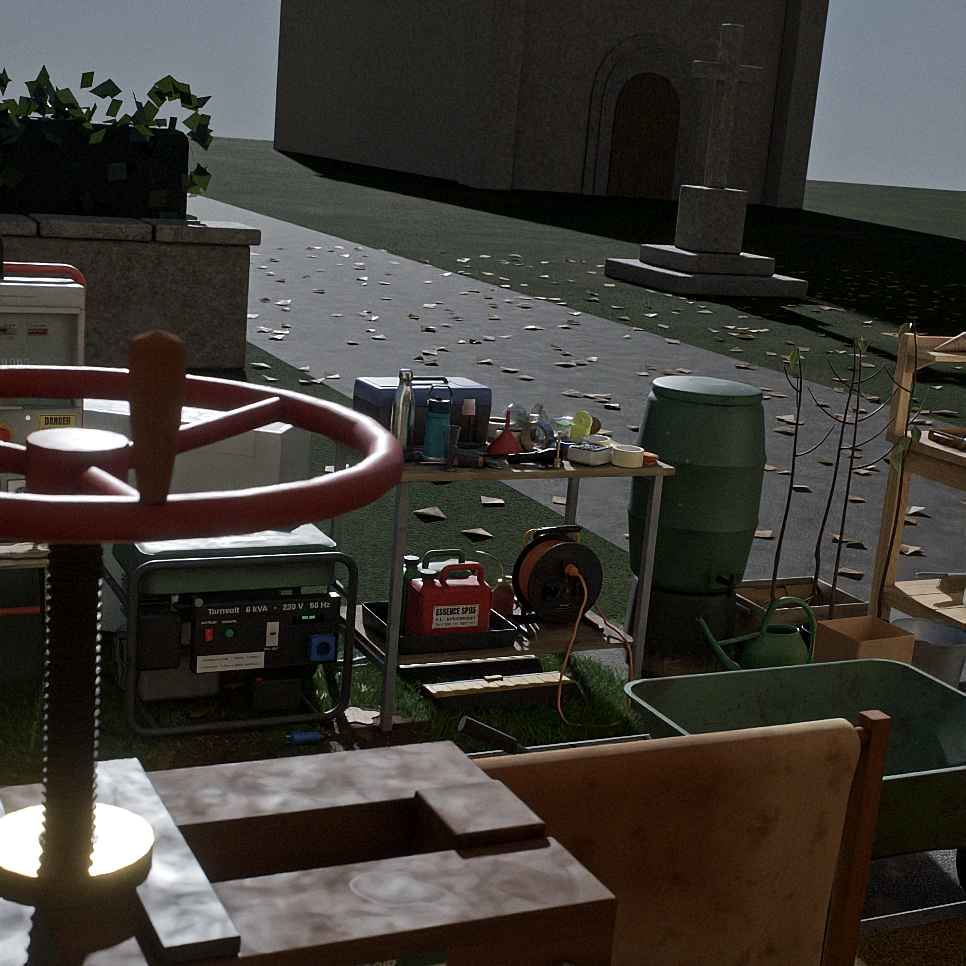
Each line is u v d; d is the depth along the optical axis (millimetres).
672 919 2023
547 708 4923
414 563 4892
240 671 4697
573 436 5014
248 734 4578
